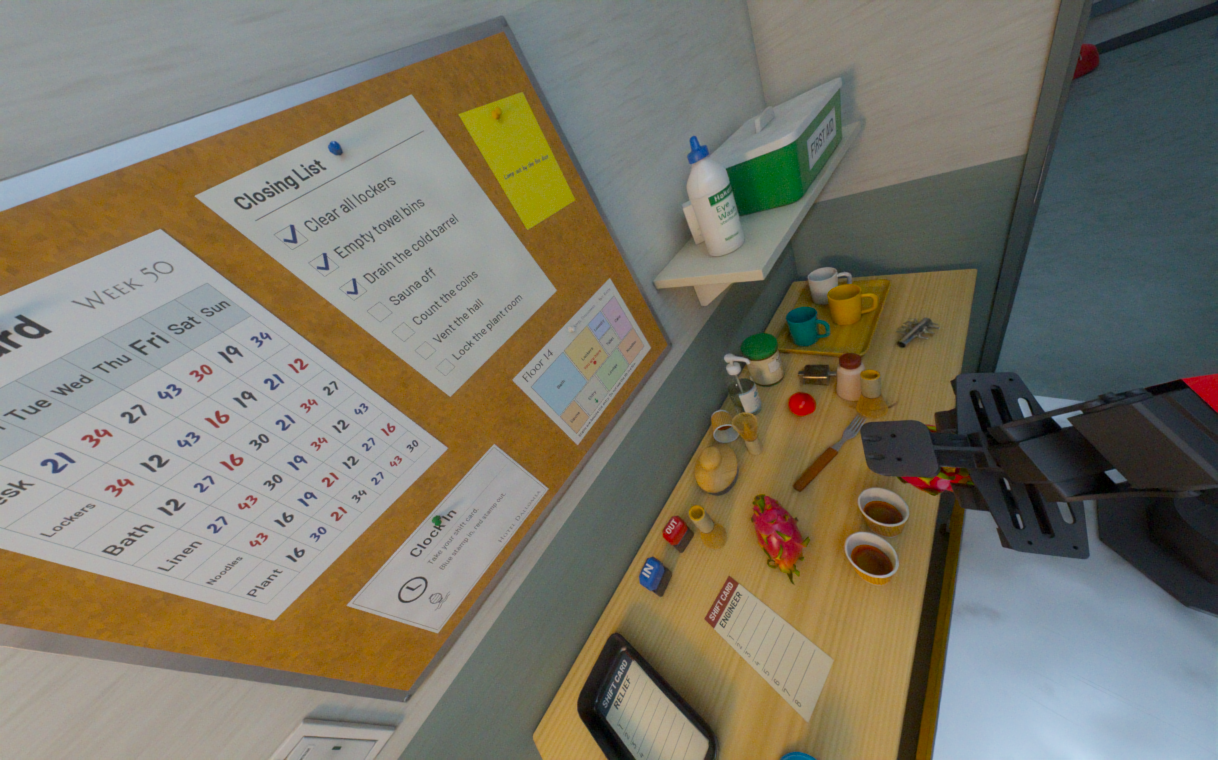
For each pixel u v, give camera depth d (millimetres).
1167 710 364
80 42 219
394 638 377
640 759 466
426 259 354
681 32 610
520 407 453
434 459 384
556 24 443
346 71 295
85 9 218
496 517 447
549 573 545
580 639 615
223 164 254
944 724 424
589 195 490
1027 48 581
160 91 241
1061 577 462
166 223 239
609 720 513
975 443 258
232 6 259
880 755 379
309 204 288
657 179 612
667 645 552
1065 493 210
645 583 576
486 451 427
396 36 330
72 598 231
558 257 466
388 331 339
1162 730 357
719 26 686
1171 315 1219
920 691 889
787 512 550
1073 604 442
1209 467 156
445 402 385
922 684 896
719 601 561
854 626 464
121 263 228
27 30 206
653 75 575
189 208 245
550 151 439
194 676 287
